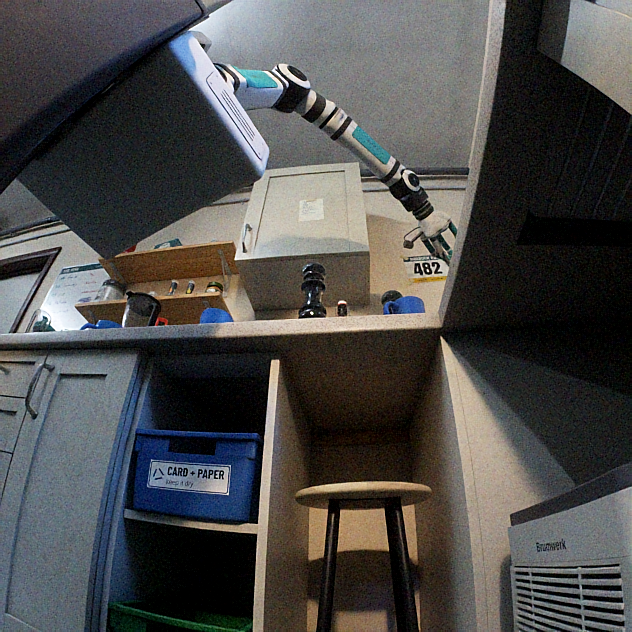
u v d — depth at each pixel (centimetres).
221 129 36.9
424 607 78.1
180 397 90.1
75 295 174.6
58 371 74.1
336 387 90.7
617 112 34.2
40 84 11.9
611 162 40.6
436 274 158.5
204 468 62.0
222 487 60.0
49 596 44.5
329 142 199.5
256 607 47.8
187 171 41.2
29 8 10.5
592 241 50.2
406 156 205.4
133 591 55.7
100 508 55.2
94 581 48.2
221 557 95.8
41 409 68.2
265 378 87.1
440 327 69.2
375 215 187.0
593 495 22.2
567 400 58.8
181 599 69.5
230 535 72.9
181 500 59.0
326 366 81.8
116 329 76.7
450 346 68.7
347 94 174.8
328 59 158.8
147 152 38.6
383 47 152.4
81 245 204.0
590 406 57.3
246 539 92.1
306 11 138.0
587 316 65.3
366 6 135.2
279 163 211.3
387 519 72.9
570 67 23.0
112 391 69.8
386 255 168.5
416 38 147.1
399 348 75.3
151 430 66.5
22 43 10.5
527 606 29.8
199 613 74.4
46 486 58.1
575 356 63.9
